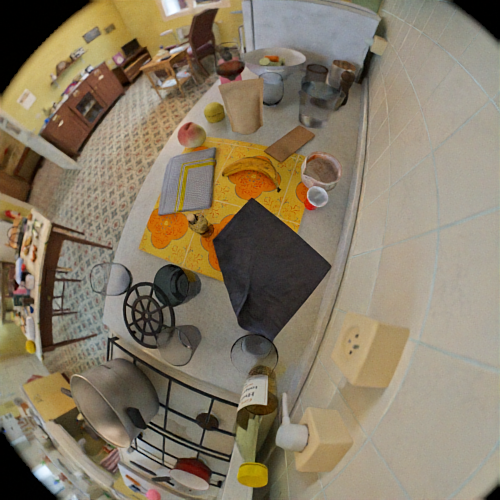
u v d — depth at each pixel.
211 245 0.416
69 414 0.690
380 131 0.310
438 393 0.072
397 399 0.108
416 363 0.109
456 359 0.072
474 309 0.071
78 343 1.201
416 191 0.172
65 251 1.308
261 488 0.215
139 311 0.385
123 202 1.355
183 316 0.402
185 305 0.405
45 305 0.607
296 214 0.423
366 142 0.404
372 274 0.246
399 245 0.194
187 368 0.388
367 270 0.266
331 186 0.392
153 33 0.911
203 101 0.474
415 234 0.166
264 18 0.278
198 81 1.542
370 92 0.410
